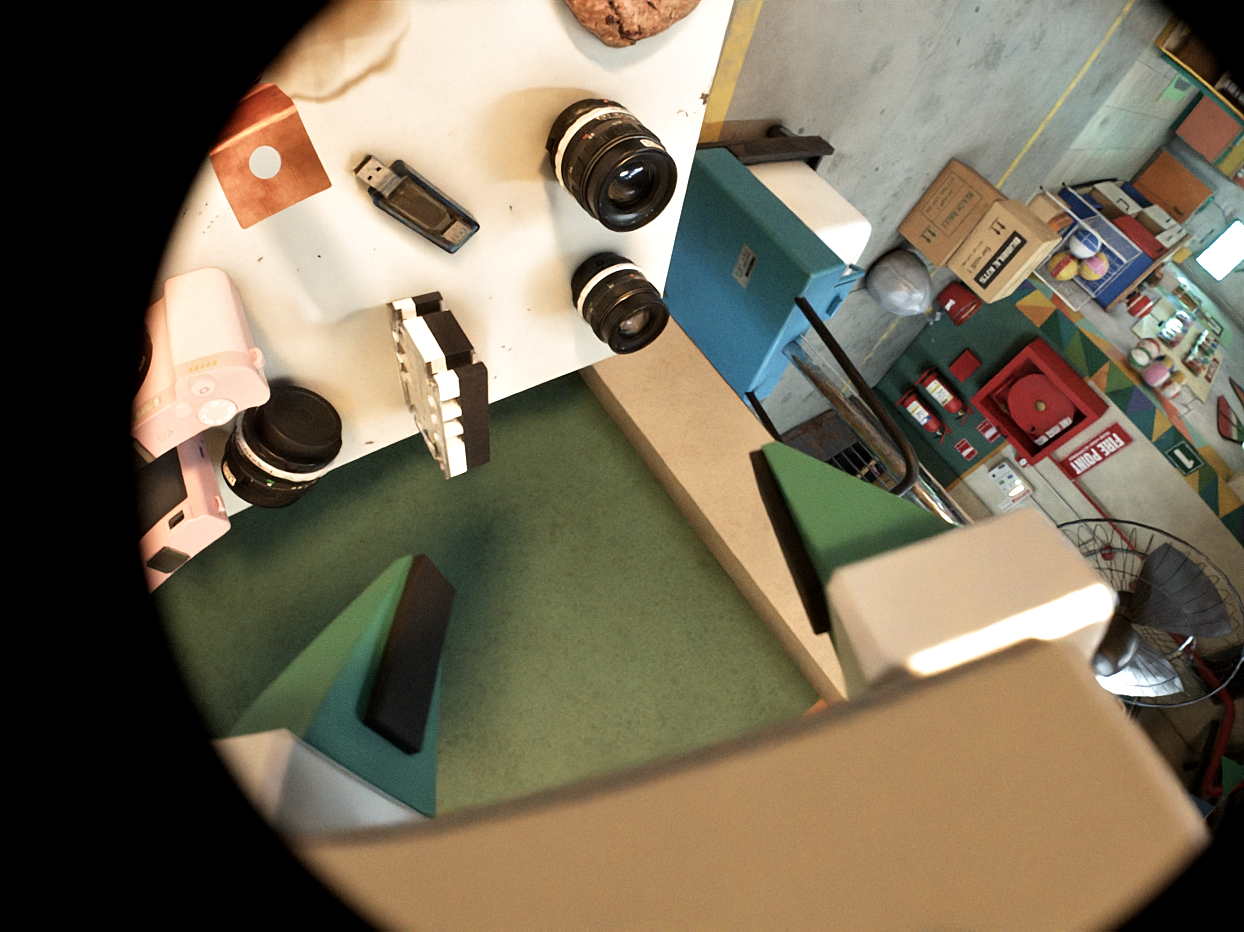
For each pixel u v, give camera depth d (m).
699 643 0.755
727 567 0.819
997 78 1.922
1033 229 2.173
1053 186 3.558
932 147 2.067
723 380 0.966
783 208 1.131
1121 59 2.469
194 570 0.573
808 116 1.480
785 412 3.819
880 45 1.403
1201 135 4.171
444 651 0.641
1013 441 3.988
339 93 0.200
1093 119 2.959
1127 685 1.122
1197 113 4.107
